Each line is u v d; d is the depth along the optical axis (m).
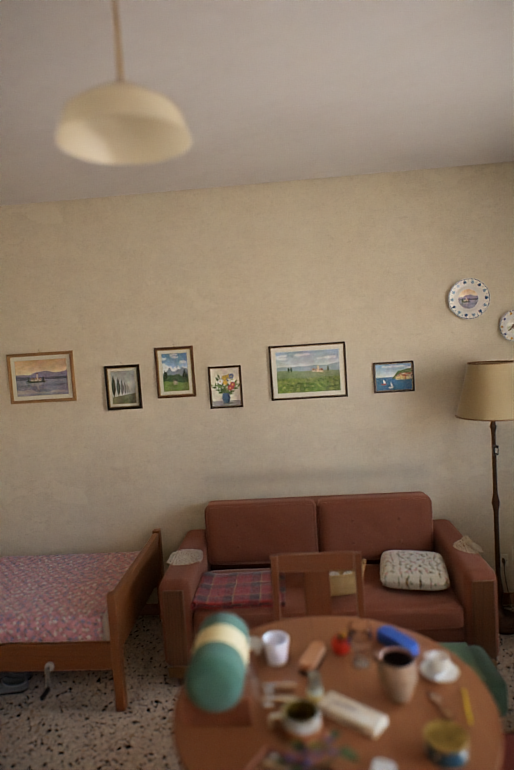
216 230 3.487
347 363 3.496
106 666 2.727
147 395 3.601
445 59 2.025
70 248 3.560
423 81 2.192
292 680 1.709
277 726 1.509
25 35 1.701
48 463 3.683
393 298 3.445
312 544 3.299
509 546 3.516
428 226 3.397
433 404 3.479
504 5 1.709
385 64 2.033
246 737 1.475
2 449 3.697
